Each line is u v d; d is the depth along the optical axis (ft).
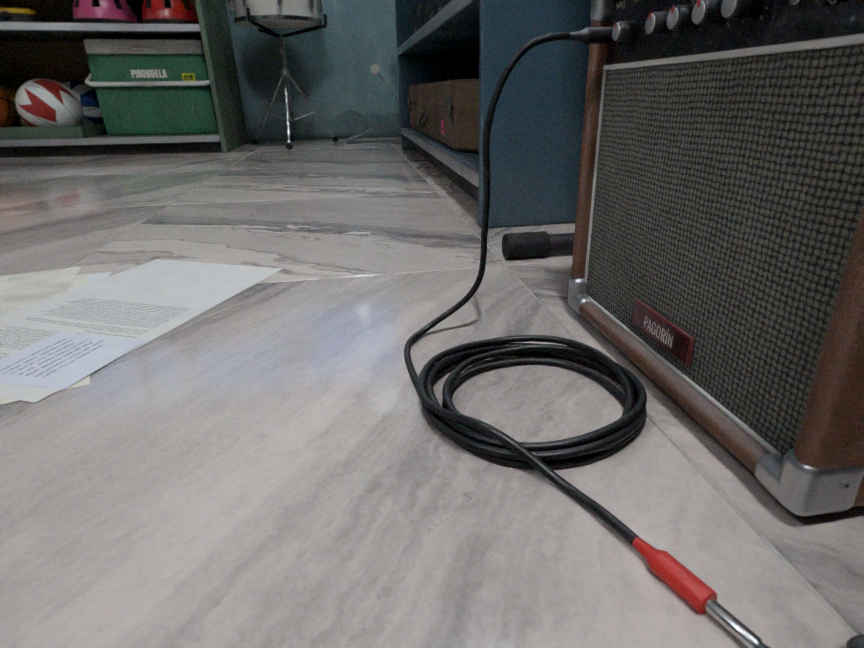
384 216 3.396
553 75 2.768
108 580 0.879
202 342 1.711
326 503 1.023
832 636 0.764
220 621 0.803
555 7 2.652
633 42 1.374
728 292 1.092
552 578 0.856
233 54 8.491
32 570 0.904
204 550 0.928
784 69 0.917
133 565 0.904
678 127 1.214
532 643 0.758
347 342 1.683
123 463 1.155
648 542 0.919
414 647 0.757
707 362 1.177
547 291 2.061
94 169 5.952
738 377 1.084
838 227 0.838
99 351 1.659
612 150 1.523
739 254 1.053
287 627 0.791
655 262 1.348
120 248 2.811
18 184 4.987
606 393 1.364
